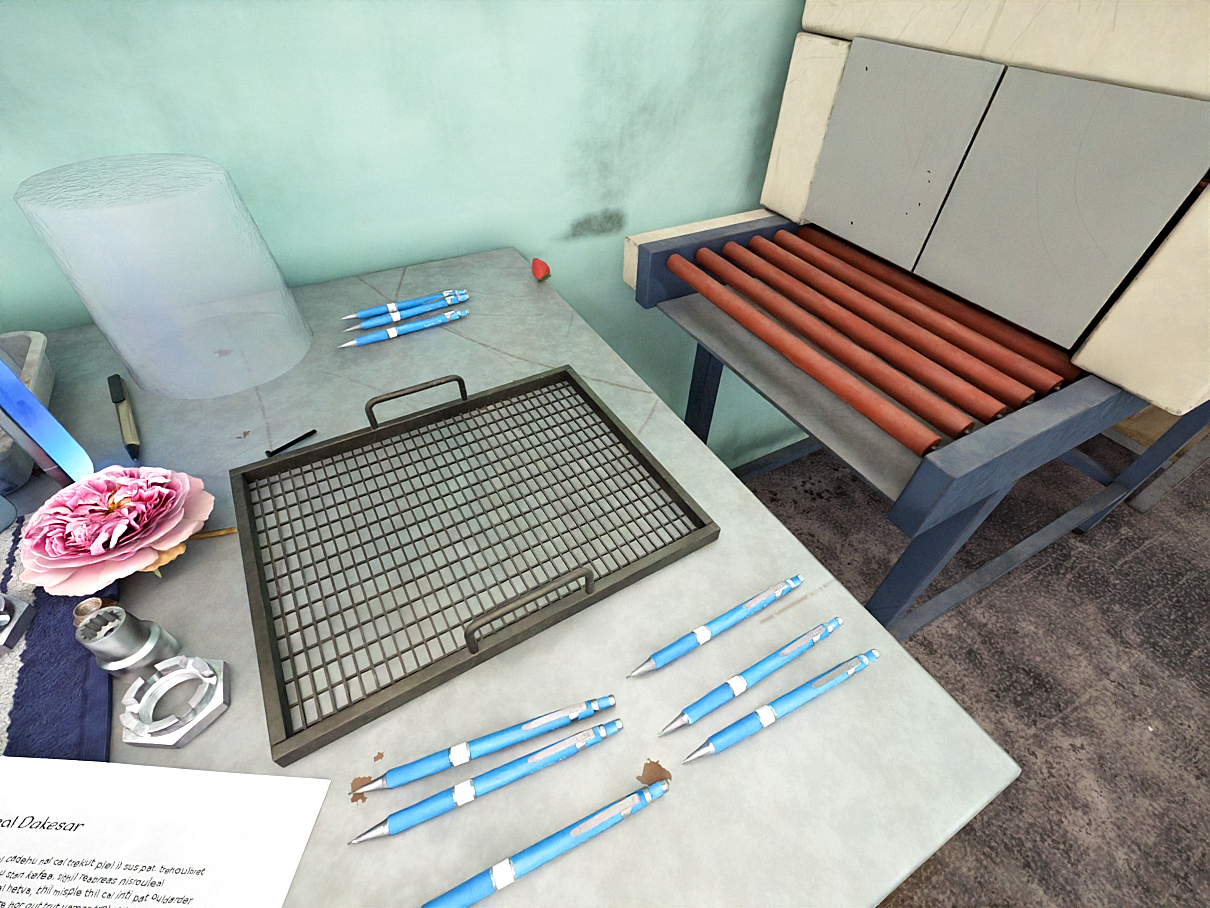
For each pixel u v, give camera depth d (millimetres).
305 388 509
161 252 574
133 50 477
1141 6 448
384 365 540
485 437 465
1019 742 1067
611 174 767
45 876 247
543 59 634
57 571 334
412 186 651
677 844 266
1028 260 570
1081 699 1132
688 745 298
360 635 337
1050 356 599
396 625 343
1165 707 1127
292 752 279
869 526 1440
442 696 312
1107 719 1105
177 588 357
